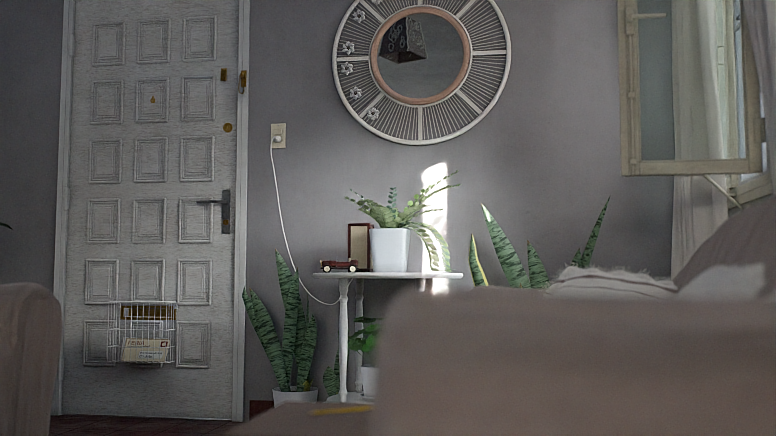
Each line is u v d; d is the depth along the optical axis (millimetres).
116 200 3778
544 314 872
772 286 1405
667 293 2196
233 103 3721
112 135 3816
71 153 3847
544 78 3471
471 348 835
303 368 3368
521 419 804
